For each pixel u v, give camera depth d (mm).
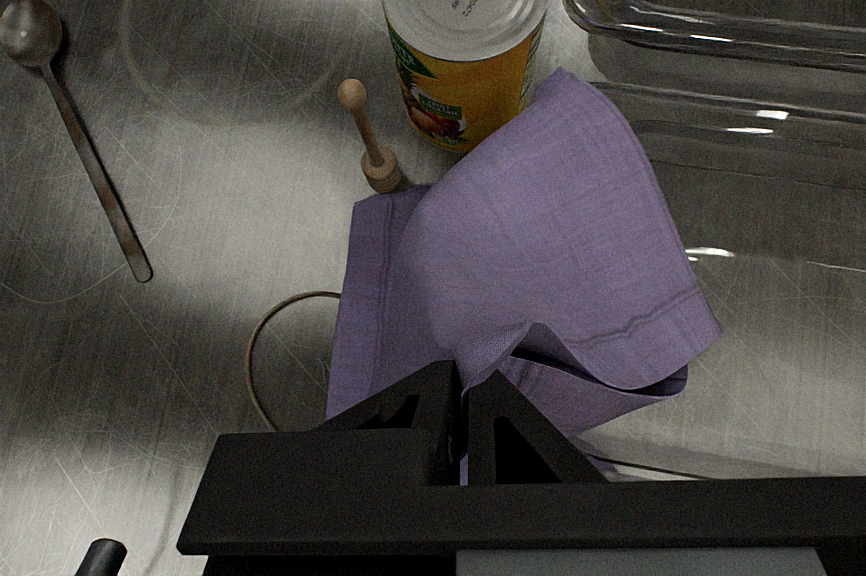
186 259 346
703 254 325
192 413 330
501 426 113
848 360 309
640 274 231
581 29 354
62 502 326
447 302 152
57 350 342
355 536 69
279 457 79
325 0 371
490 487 71
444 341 134
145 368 336
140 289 345
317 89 360
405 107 345
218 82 366
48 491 328
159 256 348
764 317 316
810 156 330
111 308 344
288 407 326
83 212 357
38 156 366
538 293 209
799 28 344
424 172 345
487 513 69
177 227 350
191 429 328
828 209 324
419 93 290
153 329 340
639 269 232
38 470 330
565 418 163
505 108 302
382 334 324
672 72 345
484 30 248
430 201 224
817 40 342
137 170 359
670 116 340
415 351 159
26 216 359
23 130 370
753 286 320
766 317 316
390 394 109
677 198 331
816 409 306
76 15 382
